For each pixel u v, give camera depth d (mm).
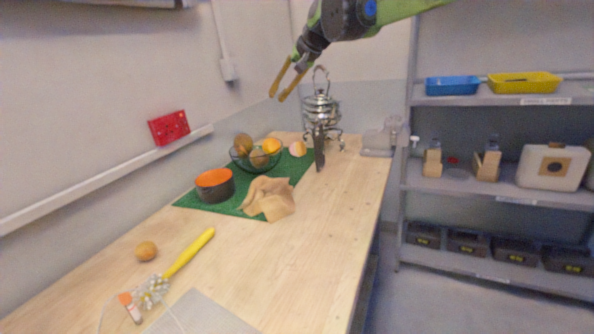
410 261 1507
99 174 667
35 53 539
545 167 1105
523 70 1213
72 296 557
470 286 1455
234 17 1080
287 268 560
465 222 1646
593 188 1084
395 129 935
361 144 1128
